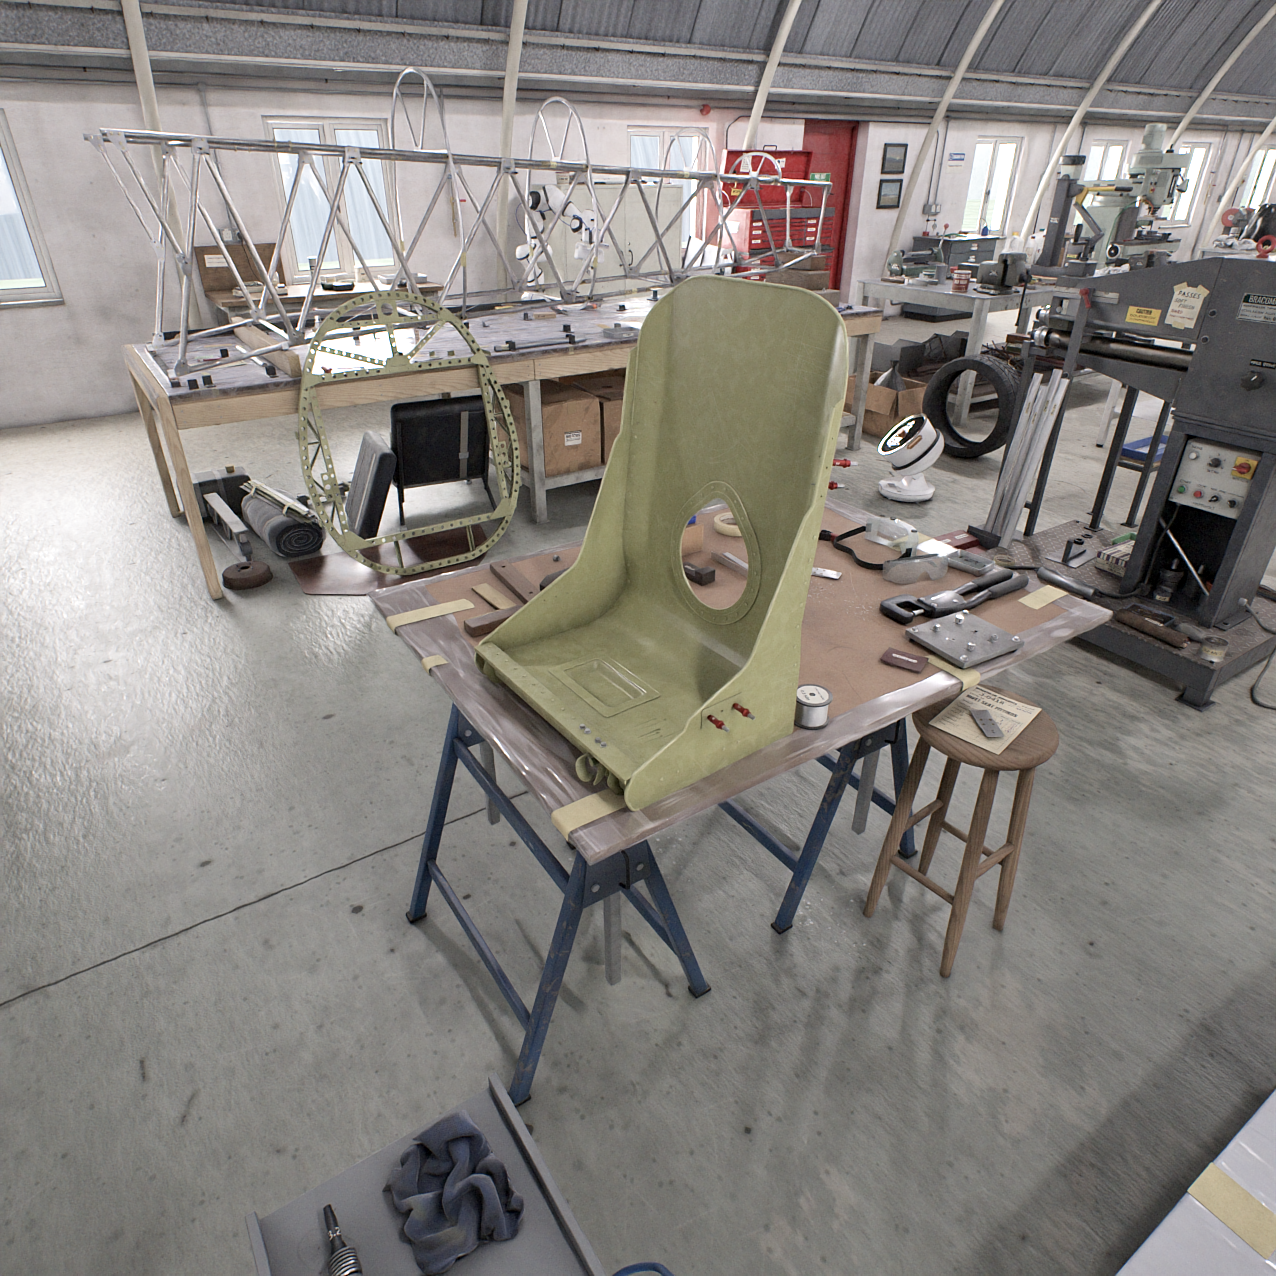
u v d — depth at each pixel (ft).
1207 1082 5.485
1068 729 8.913
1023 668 9.988
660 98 24.151
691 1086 5.459
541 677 4.695
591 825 3.821
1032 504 11.994
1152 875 7.084
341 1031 5.799
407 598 5.805
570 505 14.706
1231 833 7.530
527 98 22.042
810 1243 4.664
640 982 6.152
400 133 20.820
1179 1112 5.311
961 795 7.979
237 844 7.387
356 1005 5.979
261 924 6.612
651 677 4.714
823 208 15.908
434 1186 3.175
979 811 5.549
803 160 25.991
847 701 4.705
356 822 7.637
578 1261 2.988
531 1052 5.173
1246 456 9.050
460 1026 5.835
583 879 4.749
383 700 9.370
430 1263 2.949
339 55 18.076
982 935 6.531
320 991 6.079
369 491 12.868
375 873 7.090
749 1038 5.760
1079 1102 5.368
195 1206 4.822
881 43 25.076
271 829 7.555
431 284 21.006
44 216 17.736
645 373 4.688
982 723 5.551
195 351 12.542
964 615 5.450
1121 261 21.278
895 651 5.138
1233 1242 2.489
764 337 4.004
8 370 18.480
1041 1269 4.554
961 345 21.529
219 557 12.749
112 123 17.719
